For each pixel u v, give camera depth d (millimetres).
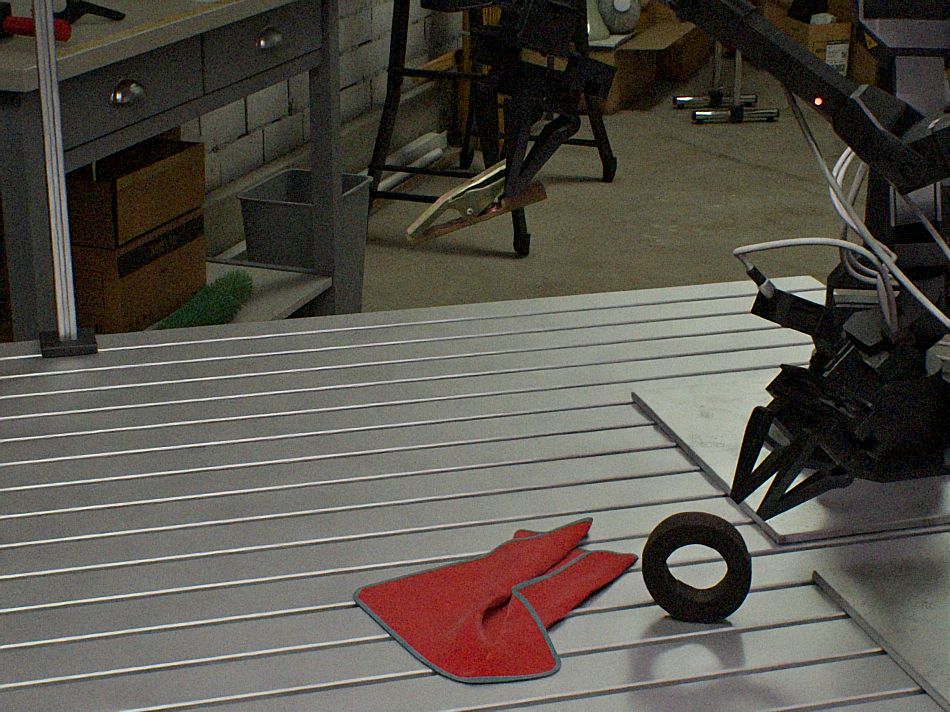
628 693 1316
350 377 1929
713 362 1978
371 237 4959
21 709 1291
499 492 1656
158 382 1912
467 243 4909
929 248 1418
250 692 1315
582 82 1288
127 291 3470
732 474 1669
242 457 1723
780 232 5027
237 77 3364
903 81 1515
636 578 1489
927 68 1519
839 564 1516
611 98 6415
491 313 2133
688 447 1731
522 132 1324
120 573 1493
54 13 2992
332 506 1619
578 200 5339
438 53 6048
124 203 3403
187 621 1416
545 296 4474
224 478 1676
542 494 1646
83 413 1837
